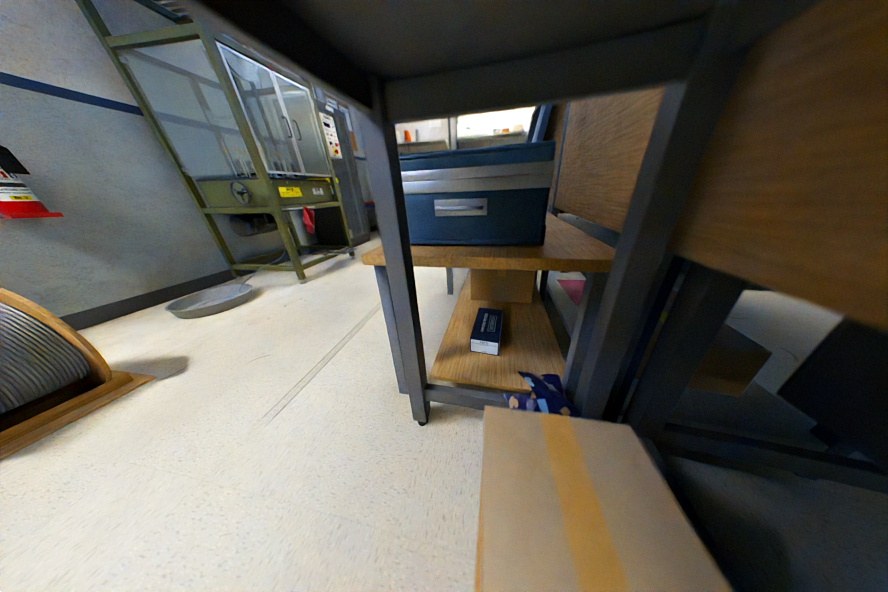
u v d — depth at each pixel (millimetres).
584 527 244
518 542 236
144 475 656
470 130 3187
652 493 269
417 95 353
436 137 3515
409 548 485
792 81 248
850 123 208
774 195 252
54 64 1332
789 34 255
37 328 791
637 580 215
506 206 542
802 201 231
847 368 343
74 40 1385
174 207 1735
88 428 805
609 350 453
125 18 1543
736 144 294
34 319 794
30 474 692
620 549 231
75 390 951
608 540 236
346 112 3464
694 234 342
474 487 571
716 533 494
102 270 1465
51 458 726
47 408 882
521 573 219
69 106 1365
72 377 864
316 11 228
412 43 278
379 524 521
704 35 264
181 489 617
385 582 449
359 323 1303
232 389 909
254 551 501
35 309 776
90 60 1426
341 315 1400
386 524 520
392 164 404
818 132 225
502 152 497
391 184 408
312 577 462
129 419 822
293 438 713
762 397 644
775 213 250
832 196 213
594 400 515
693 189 349
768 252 254
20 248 1254
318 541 505
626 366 526
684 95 284
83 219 1403
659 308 482
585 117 814
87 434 785
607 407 589
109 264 1486
